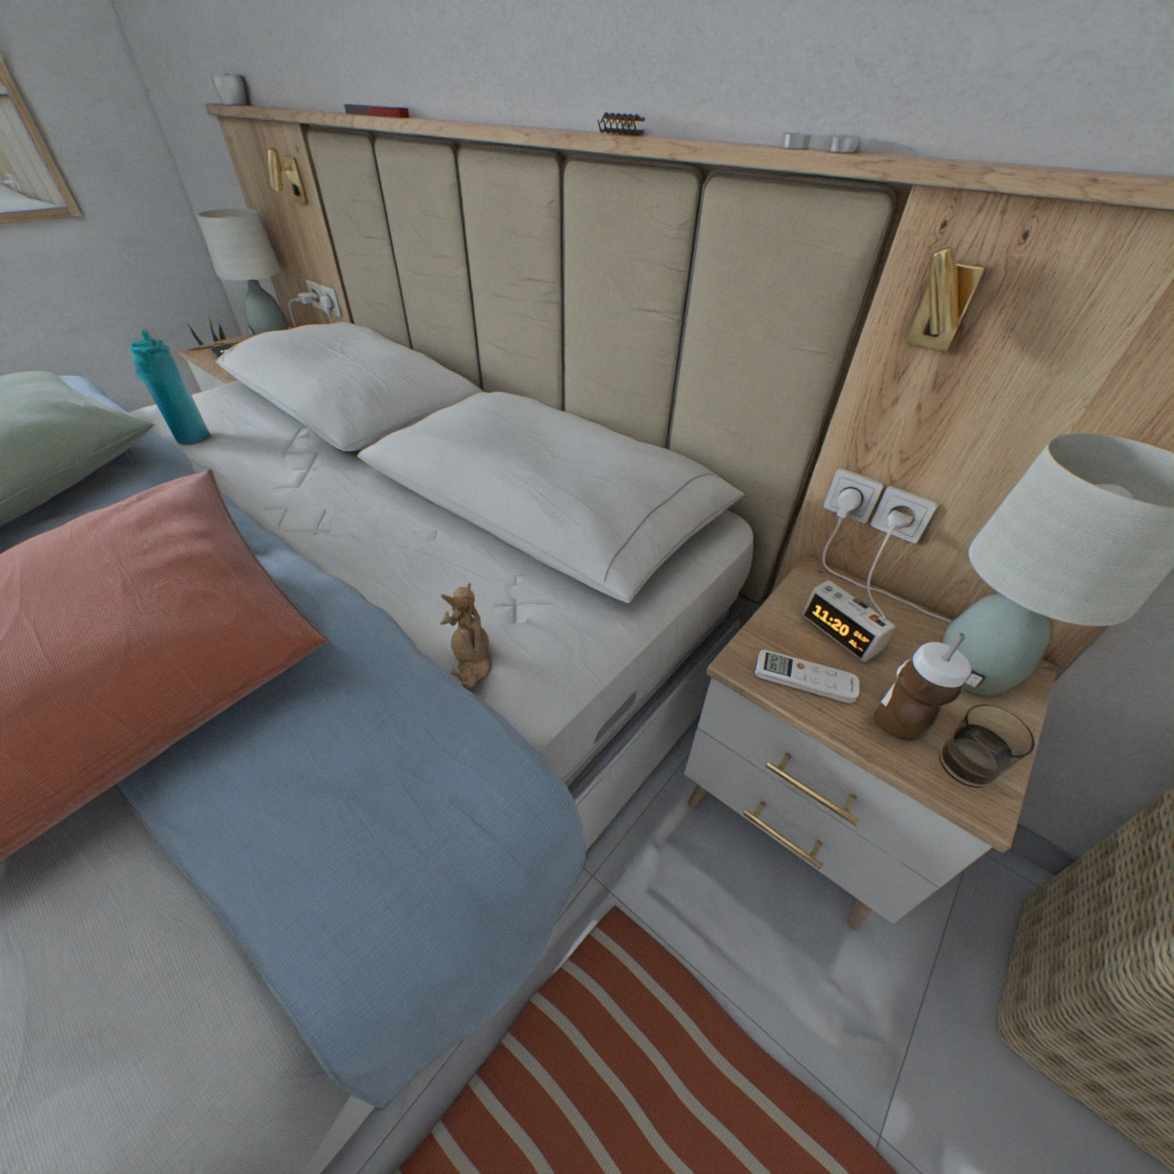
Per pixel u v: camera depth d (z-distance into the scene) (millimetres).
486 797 582
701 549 1042
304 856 529
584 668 829
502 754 618
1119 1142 887
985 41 661
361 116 1294
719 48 834
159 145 2102
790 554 1164
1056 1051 889
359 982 482
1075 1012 818
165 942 506
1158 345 665
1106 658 917
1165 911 728
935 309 731
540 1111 894
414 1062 550
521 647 850
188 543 644
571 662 834
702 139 913
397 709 650
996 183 668
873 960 1067
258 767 593
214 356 1873
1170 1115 798
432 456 1043
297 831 546
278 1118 471
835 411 953
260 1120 457
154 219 2185
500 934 574
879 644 894
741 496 1071
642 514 915
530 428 1117
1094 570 651
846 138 752
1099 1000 779
